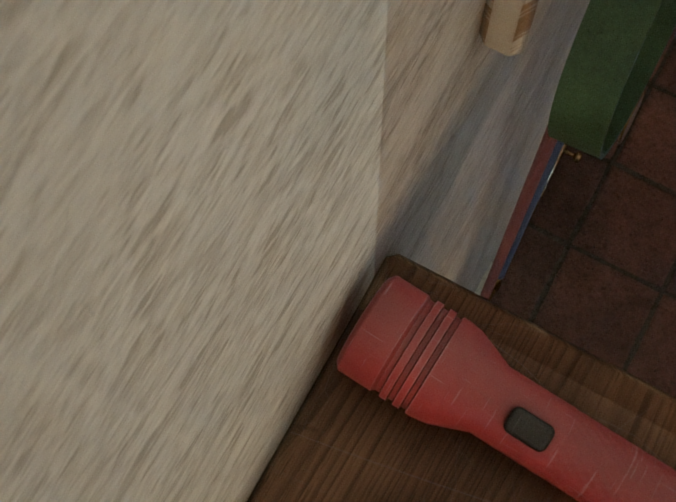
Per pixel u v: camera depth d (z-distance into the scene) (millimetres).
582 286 1683
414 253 558
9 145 120
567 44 852
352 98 262
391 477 428
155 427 240
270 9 178
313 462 430
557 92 390
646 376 1637
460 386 399
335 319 413
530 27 378
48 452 182
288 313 319
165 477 273
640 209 1722
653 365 1642
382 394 412
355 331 403
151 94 150
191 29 152
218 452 323
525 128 872
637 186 1735
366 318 402
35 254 140
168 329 212
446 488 426
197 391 260
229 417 313
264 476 431
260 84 192
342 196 310
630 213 1720
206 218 200
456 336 403
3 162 121
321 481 428
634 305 1672
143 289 187
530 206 1032
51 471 188
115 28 130
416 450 431
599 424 410
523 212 846
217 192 199
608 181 1738
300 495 426
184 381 244
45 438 177
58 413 177
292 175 244
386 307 404
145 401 222
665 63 1804
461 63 395
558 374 440
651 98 1784
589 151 417
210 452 312
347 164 294
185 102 163
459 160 543
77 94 129
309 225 287
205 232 204
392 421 435
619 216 1719
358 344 403
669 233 1709
